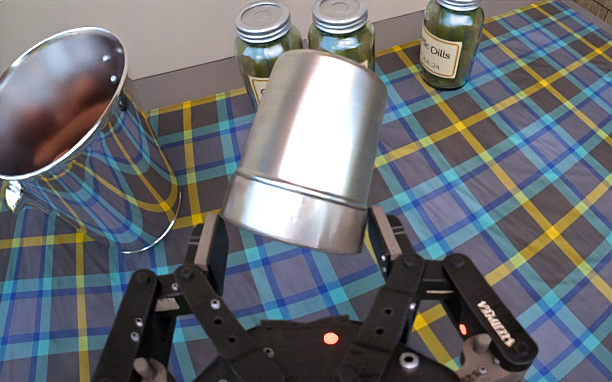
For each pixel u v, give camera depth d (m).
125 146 0.219
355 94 0.151
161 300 0.065
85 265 0.185
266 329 0.067
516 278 0.291
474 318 0.081
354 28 0.414
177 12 0.474
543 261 0.307
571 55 0.660
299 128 0.132
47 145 0.218
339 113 0.142
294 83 0.145
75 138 0.270
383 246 0.118
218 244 0.106
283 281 0.267
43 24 0.328
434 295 0.104
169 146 0.382
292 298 0.252
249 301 0.236
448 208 0.372
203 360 0.157
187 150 0.385
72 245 0.196
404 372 0.058
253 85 0.398
